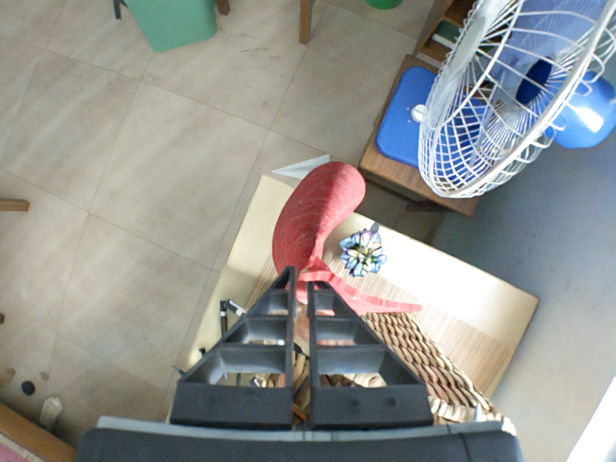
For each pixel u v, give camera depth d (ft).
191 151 4.146
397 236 1.779
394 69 4.067
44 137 4.109
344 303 0.440
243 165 4.165
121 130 4.116
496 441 0.278
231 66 4.058
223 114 4.110
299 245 0.544
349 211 1.098
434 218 4.200
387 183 4.188
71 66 4.027
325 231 0.601
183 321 4.326
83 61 4.024
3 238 4.226
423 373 1.023
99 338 4.348
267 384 1.451
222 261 4.262
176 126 4.118
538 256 2.049
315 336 0.390
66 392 4.424
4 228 4.213
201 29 3.660
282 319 0.413
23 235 4.224
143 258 4.256
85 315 4.321
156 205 4.200
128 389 4.411
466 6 3.058
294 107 4.107
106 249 4.245
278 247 0.741
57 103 4.070
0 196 4.173
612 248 1.455
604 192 1.630
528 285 2.040
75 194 4.181
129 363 4.377
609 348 1.264
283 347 0.375
